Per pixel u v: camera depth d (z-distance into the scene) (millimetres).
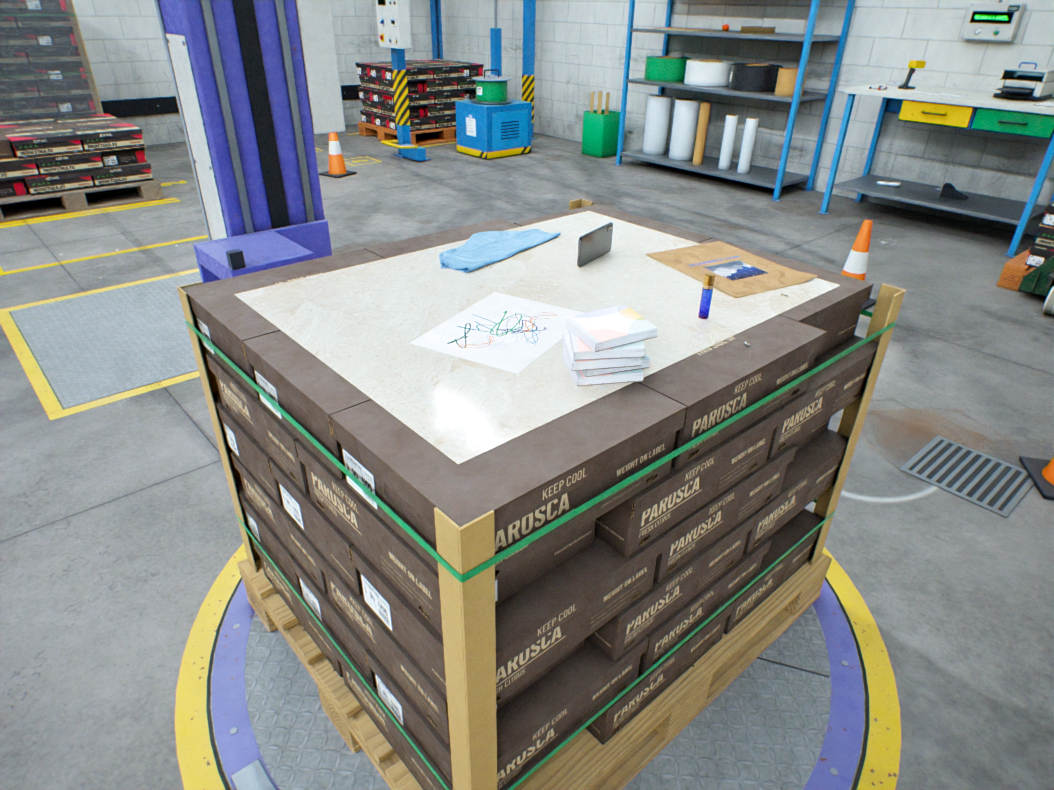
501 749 1062
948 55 4930
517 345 1163
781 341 1197
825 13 5453
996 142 4884
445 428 936
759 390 1157
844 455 1593
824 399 1386
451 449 893
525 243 1637
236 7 1995
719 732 1517
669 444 1023
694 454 1096
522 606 989
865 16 5247
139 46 6866
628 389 1040
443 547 801
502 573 863
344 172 6180
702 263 1543
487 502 801
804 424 1366
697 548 1254
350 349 1140
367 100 7705
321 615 1404
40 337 3187
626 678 1277
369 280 1419
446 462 869
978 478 2355
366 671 1281
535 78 8051
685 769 1443
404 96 6695
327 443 1026
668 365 1109
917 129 5233
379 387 1031
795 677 1645
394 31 6179
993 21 4600
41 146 4763
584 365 1020
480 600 834
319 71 2232
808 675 1650
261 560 1678
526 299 1342
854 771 1445
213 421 1514
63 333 3228
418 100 7315
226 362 1313
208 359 1391
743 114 6251
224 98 2064
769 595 1675
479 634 862
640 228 1777
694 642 1429
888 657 1706
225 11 1989
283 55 2130
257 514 1532
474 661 880
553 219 1836
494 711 966
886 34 5181
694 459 1099
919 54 5062
